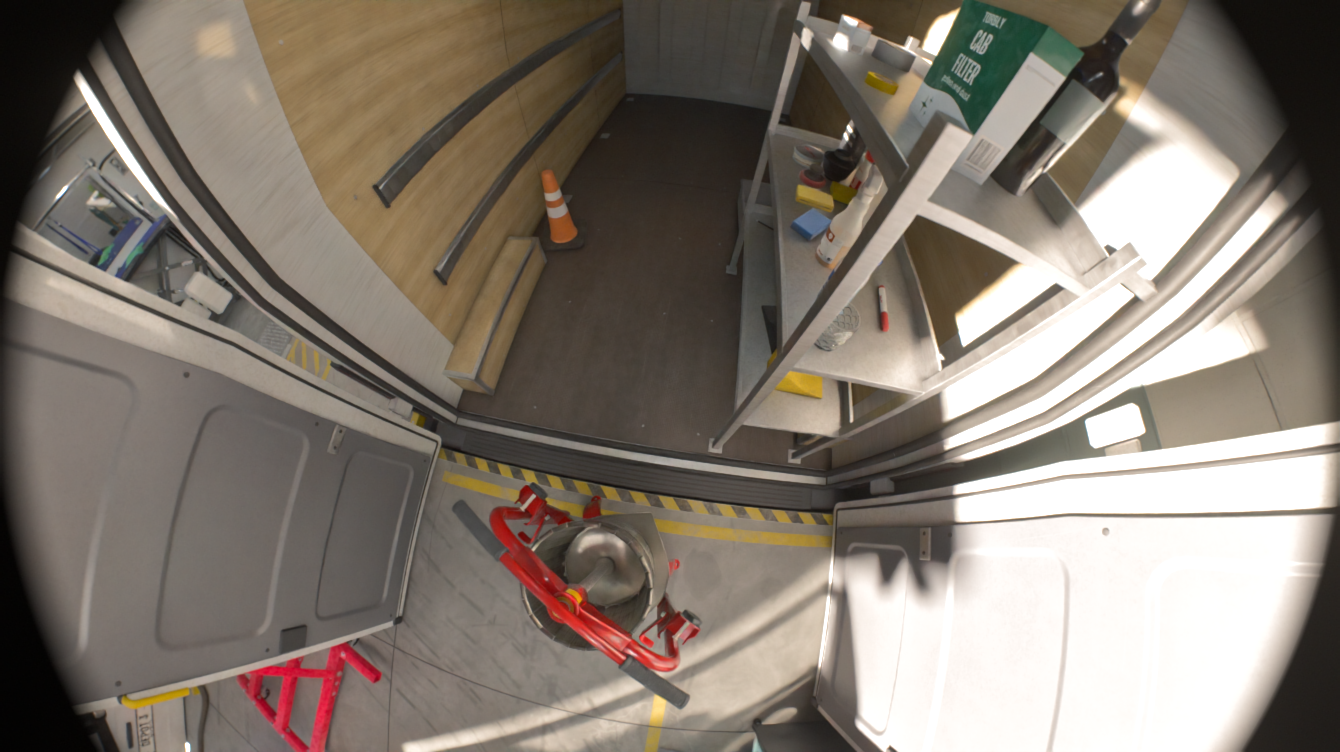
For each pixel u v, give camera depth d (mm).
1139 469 225
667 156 2172
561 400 1425
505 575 1138
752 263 1225
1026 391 448
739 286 1701
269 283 431
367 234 711
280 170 375
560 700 958
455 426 1346
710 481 1329
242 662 312
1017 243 238
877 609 823
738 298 1671
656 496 1294
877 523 960
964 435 632
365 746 715
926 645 572
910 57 474
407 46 525
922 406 835
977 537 538
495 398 1413
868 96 353
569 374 1472
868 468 1047
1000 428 524
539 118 1441
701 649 1073
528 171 1533
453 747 806
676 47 2199
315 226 530
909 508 819
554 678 994
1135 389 328
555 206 1534
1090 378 315
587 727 919
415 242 925
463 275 1259
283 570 504
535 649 1034
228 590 338
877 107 335
